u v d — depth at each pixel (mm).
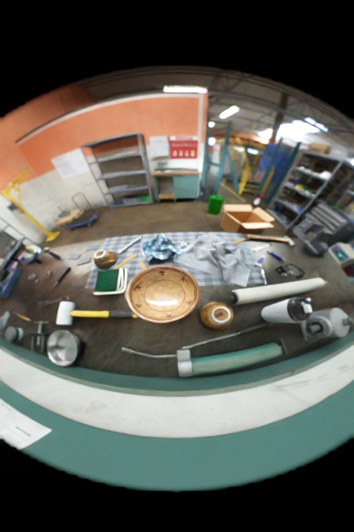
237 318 347
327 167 772
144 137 1175
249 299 328
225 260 445
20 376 120
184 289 349
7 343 241
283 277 420
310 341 272
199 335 325
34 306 373
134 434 66
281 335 301
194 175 1828
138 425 87
